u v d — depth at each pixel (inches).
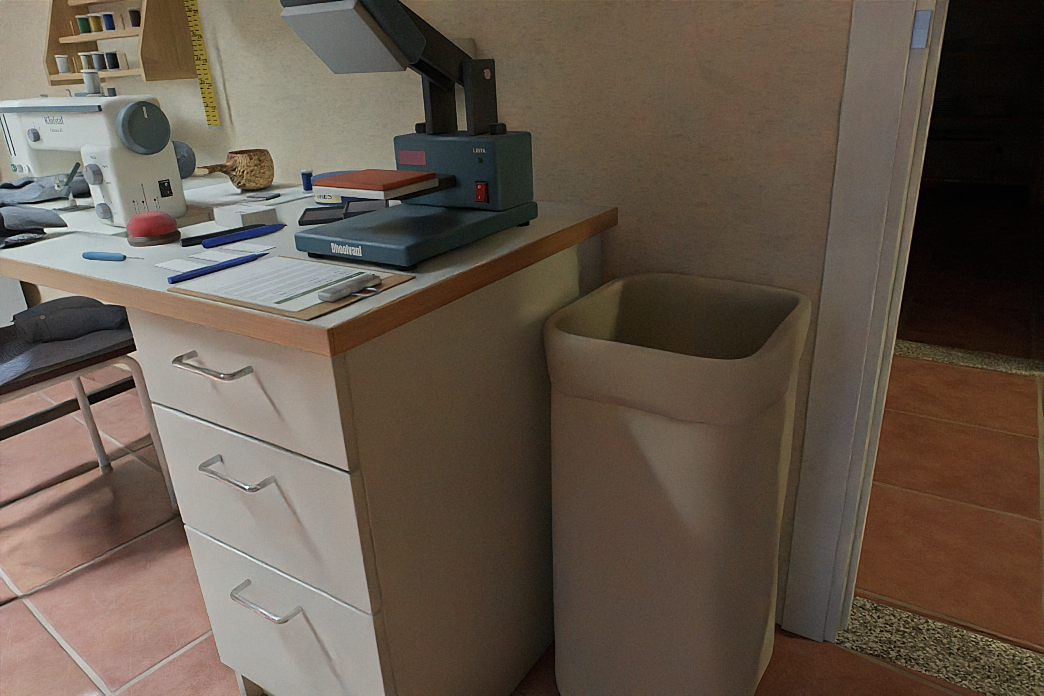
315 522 33.76
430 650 38.44
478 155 39.23
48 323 57.40
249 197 54.41
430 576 37.27
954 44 173.68
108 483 74.26
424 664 38.19
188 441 37.82
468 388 37.27
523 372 41.68
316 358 29.42
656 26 42.33
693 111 42.87
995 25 181.23
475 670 42.89
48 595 58.43
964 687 46.19
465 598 40.54
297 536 35.10
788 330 35.67
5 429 70.45
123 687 49.40
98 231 46.83
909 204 39.86
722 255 44.95
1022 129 185.54
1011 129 186.80
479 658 43.05
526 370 41.93
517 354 40.78
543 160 49.52
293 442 32.45
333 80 57.34
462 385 36.77
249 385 32.81
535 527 46.27
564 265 43.61
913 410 81.15
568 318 39.63
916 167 39.07
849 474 45.34
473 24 48.84
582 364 35.91
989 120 174.19
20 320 60.92
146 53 61.21
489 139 38.56
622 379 35.05
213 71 64.70
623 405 35.80
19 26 79.63
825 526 46.99
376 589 33.84
